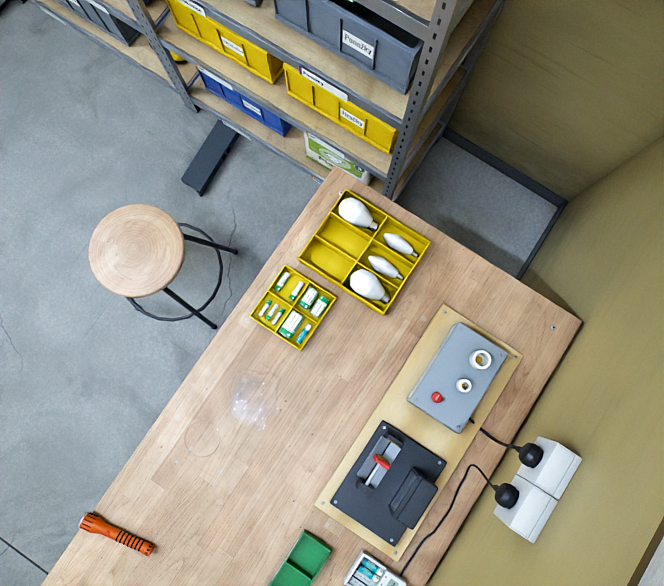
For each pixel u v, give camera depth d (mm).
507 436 1094
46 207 2091
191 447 1092
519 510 804
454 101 1852
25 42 2208
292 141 2006
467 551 991
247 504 1073
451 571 1001
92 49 2202
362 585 1039
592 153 1672
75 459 1935
